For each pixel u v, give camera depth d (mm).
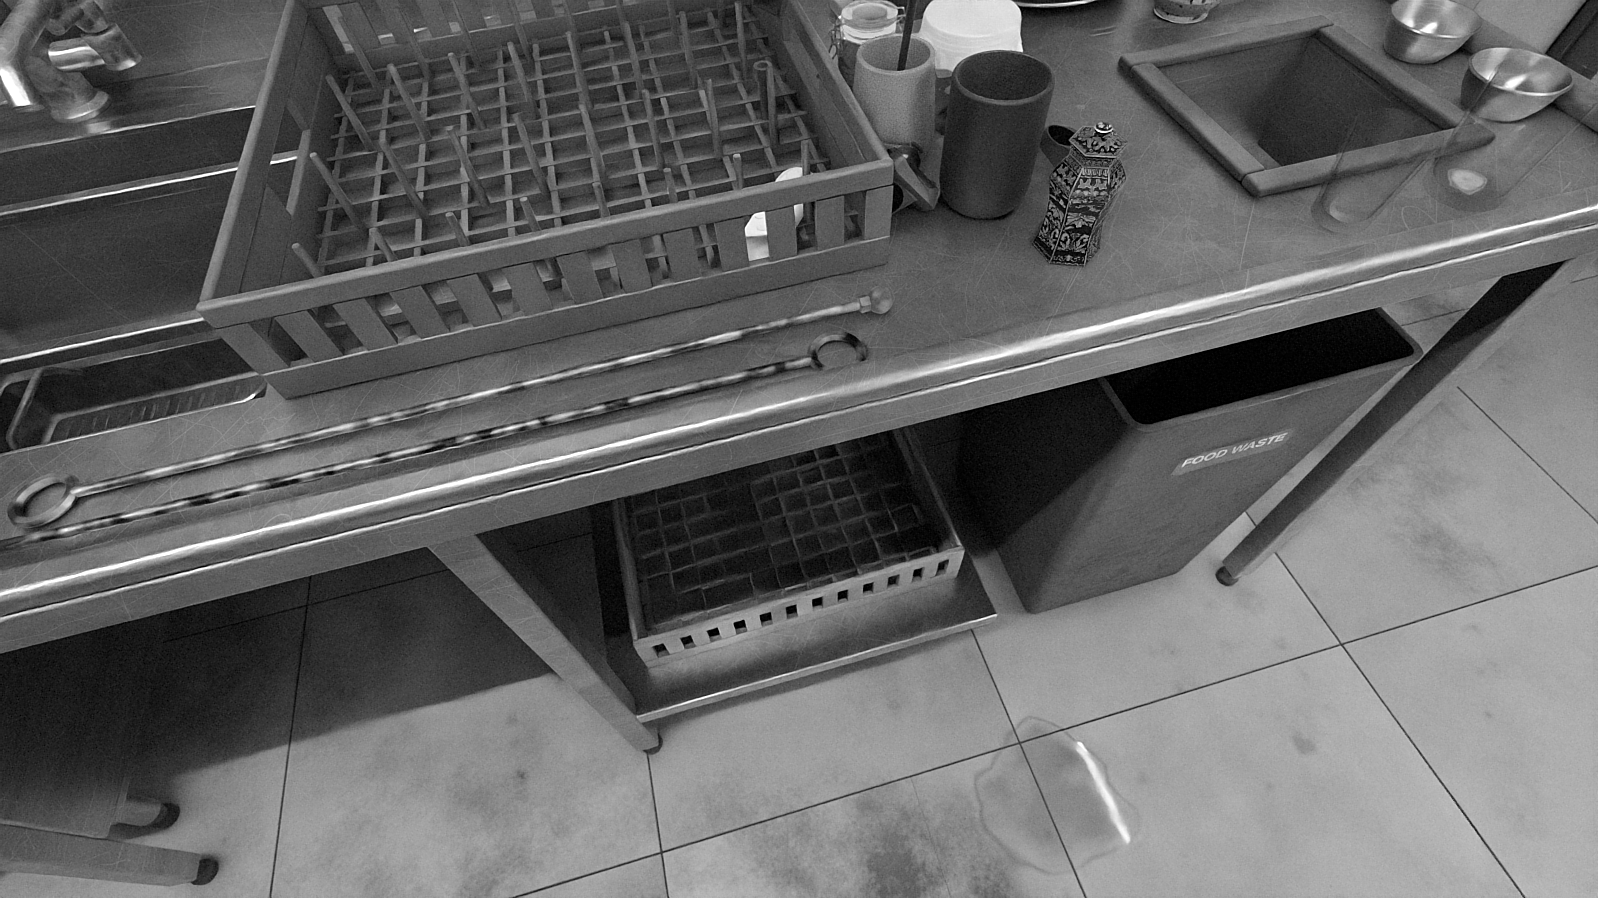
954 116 583
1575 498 1397
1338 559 1351
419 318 543
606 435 507
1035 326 545
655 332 592
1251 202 645
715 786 1184
